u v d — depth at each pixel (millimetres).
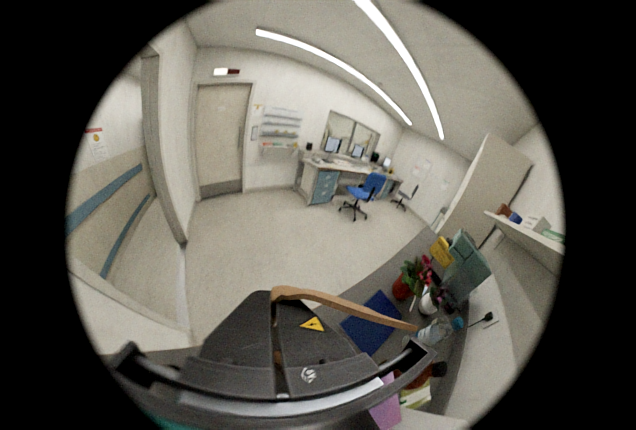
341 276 1509
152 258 832
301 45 558
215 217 1709
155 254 890
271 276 1312
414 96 1064
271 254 1518
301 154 2296
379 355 248
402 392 133
